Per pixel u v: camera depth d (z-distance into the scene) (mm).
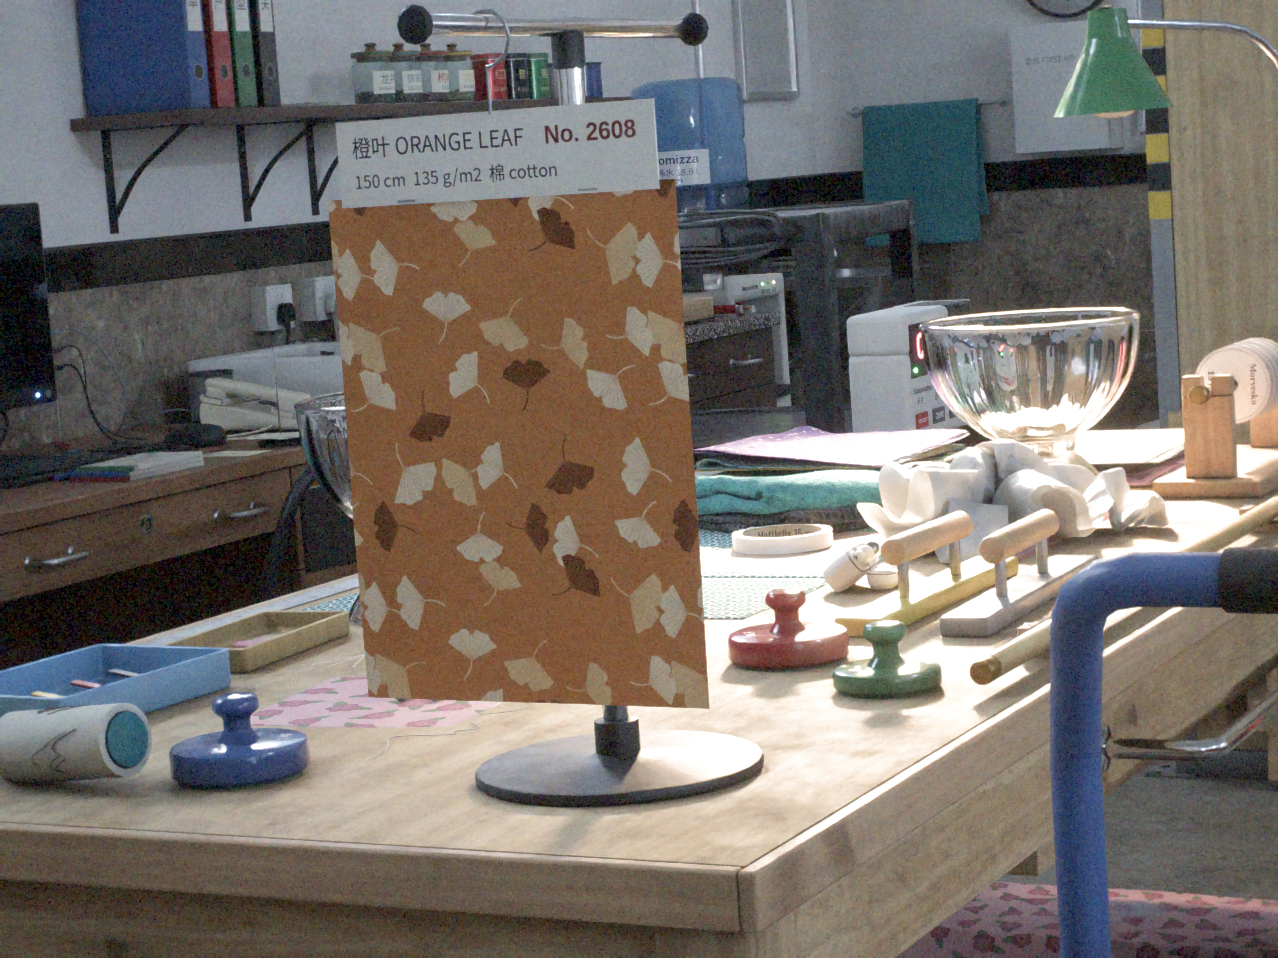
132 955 1741
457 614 1660
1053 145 7491
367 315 1660
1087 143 7448
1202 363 2890
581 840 1574
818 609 2293
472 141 1611
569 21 1679
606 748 1725
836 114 7902
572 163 1584
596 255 1585
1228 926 2948
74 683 2101
